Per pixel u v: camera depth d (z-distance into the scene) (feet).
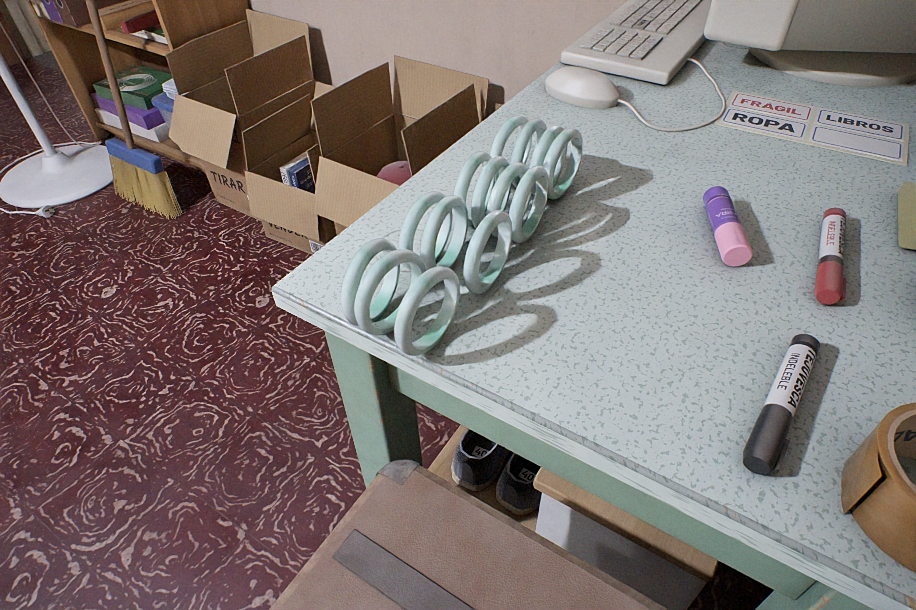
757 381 1.378
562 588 1.450
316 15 5.481
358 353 1.777
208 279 5.370
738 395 1.349
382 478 1.679
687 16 3.046
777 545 1.119
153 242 5.793
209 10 5.493
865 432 1.271
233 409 4.298
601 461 1.272
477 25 4.631
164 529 3.639
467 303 1.589
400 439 2.177
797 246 1.744
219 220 6.049
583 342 1.478
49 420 4.254
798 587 1.394
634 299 1.589
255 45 5.925
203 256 5.618
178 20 5.274
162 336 4.851
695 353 1.445
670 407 1.328
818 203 1.905
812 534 1.110
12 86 5.947
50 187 6.369
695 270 1.673
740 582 3.351
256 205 5.434
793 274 1.653
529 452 1.699
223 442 4.093
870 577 1.051
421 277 1.314
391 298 1.562
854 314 1.534
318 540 3.572
